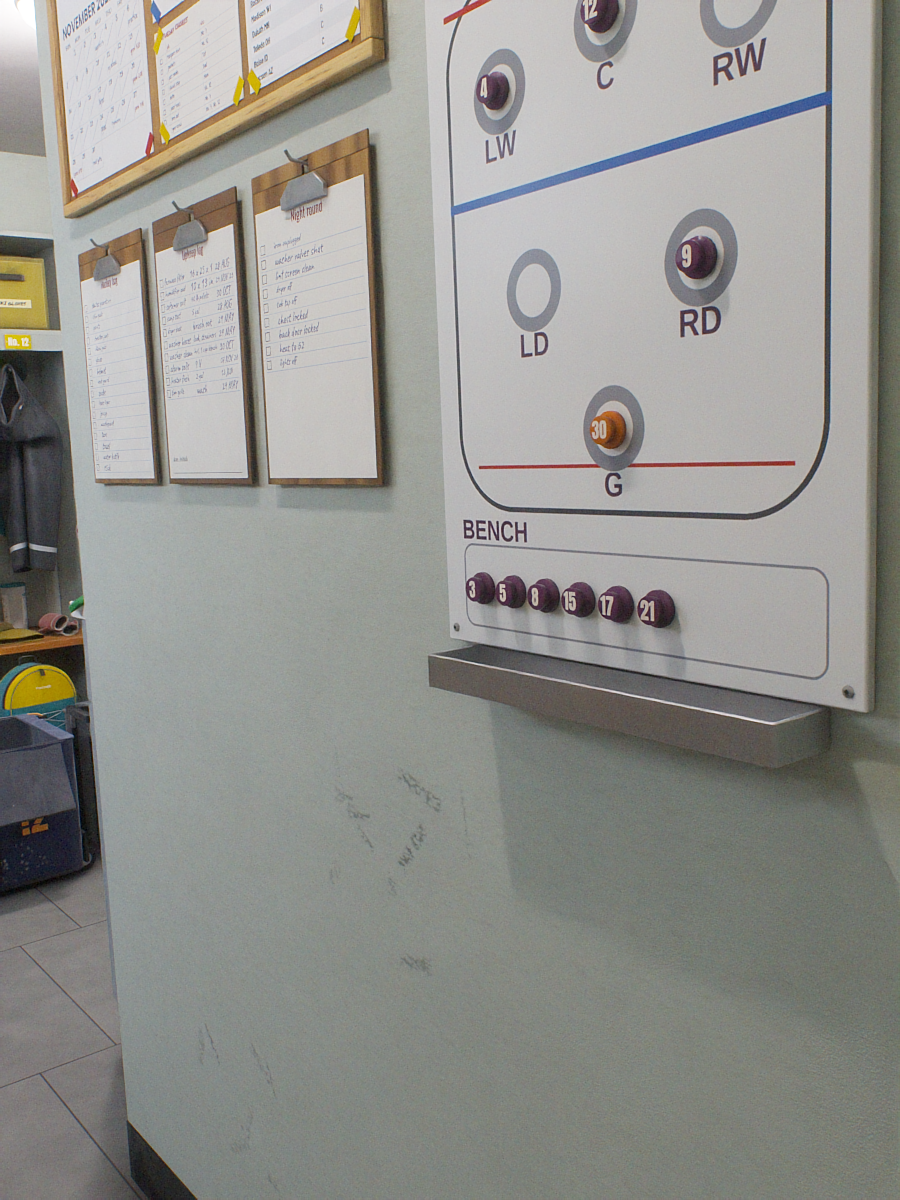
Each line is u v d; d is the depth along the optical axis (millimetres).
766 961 759
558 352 831
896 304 633
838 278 645
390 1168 1183
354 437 1058
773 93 665
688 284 730
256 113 1122
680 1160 844
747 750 676
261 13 1104
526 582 888
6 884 3028
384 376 1028
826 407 661
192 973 1544
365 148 997
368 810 1136
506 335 874
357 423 1052
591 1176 927
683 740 715
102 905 2957
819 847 715
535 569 878
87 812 3409
